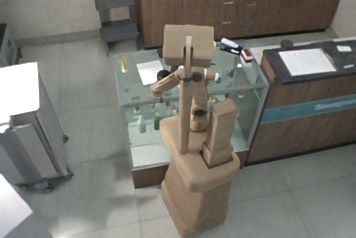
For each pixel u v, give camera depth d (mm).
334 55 2019
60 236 2287
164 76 1860
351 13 3532
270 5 3506
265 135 2398
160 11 3267
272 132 2389
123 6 3378
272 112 2190
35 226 1597
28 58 3541
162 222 2388
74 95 3195
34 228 1598
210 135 1500
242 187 2595
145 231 2339
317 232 2358
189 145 1687
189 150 1667
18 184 2422
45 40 3691
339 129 2600
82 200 2479
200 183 1580
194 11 3356
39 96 2124
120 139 2868
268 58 1976
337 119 2472
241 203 2505
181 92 1327
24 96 1984
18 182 2244
